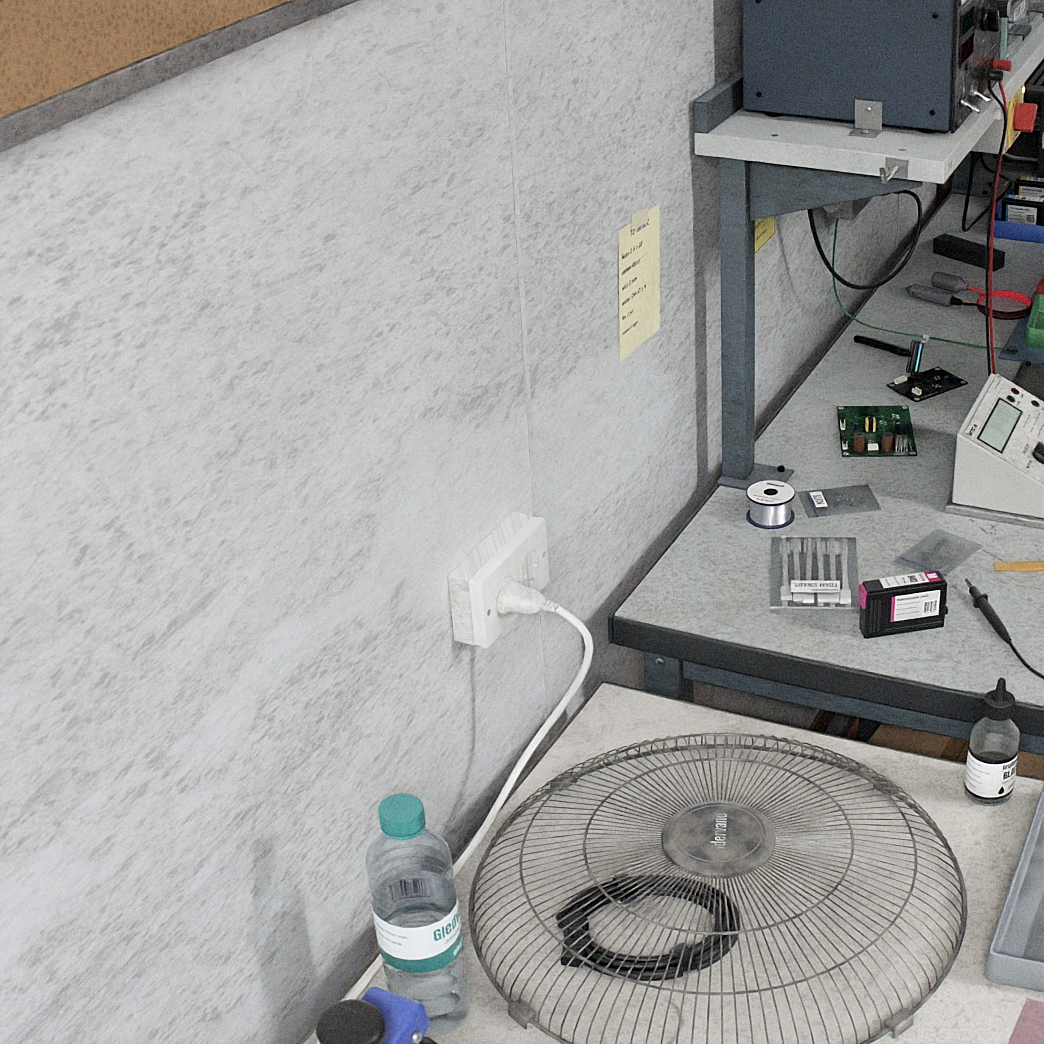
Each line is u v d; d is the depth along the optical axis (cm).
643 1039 117.7
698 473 193.2
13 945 92.9
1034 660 154.4
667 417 181.9
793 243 214.3
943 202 274.8
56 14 87.9
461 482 140.5
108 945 101.8
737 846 127.7
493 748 152.6
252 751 115.9
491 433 144.5
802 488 188.3
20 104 86.3
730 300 182.4
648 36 164.2
